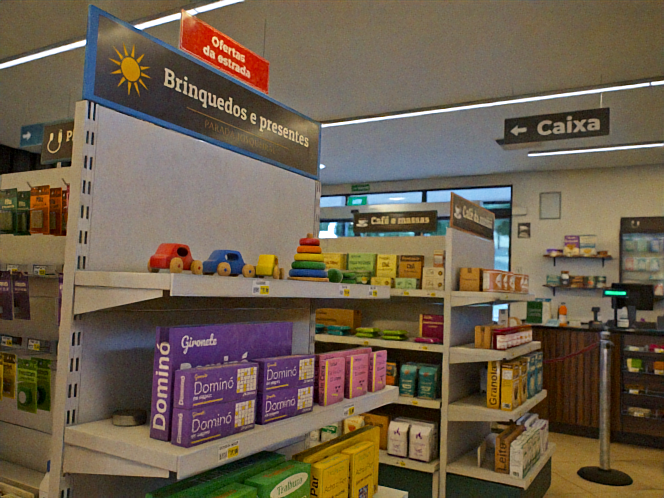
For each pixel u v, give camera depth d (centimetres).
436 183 784.2
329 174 788.3
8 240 197.0
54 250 183.6
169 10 330.5
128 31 123.2
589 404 478.5
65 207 161.7
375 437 164.7
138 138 125.1
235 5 322.6
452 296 305.6
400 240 368.9
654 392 457.6
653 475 384.4
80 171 112.7
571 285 667.8
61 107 528.6
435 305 353.7
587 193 686.5
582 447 449.4
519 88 433.5
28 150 714.1
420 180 796.4
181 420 99.5
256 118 161.7
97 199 116.1
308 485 124.6
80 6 331.1
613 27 330.6
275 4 319.6
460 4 311.4
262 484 111.3
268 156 166.6
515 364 296.3
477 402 311.1
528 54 372.1
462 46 364.0
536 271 709.2
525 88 433.0
